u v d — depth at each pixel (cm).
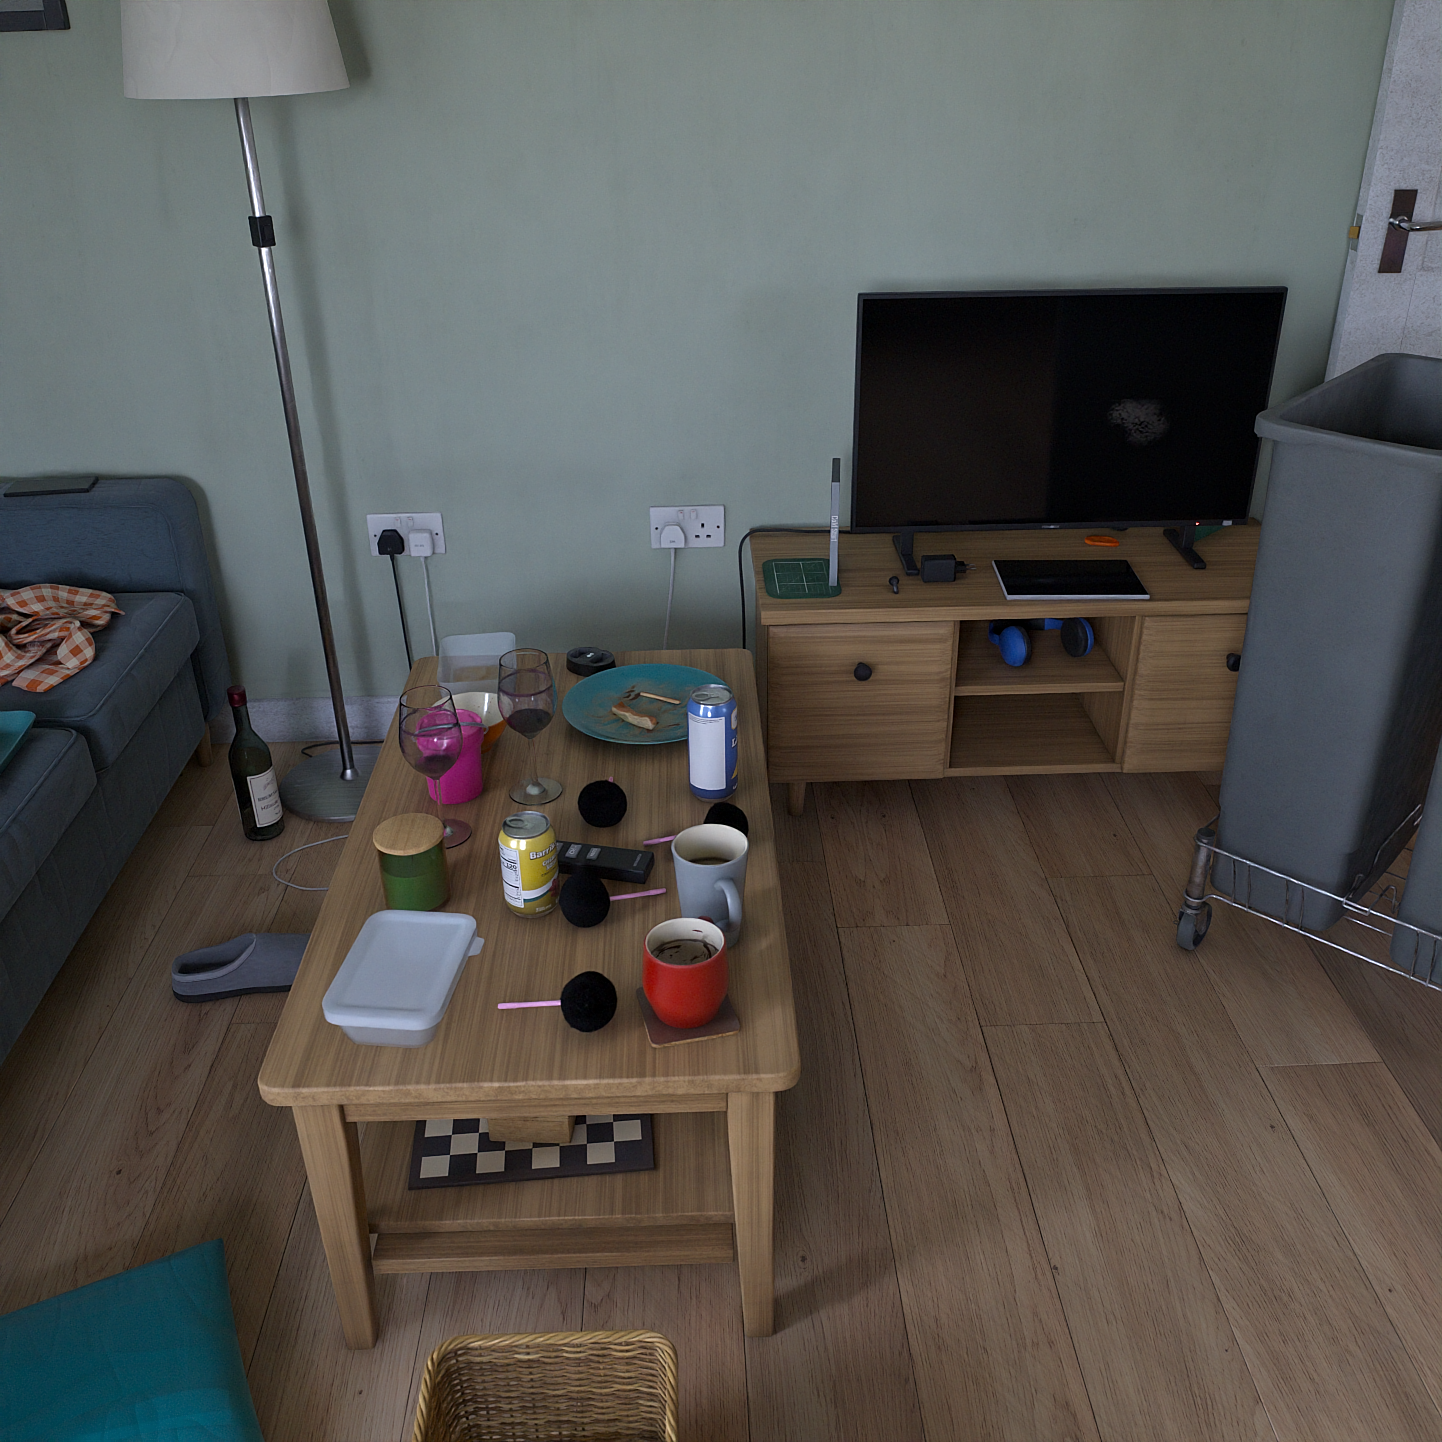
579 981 141.0
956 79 231.9
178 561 250.0
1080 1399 151.6
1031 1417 149.8
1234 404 238.5
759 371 254.8
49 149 232.6
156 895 239.2
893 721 243.3
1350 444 172.2
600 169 237.1
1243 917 229.1
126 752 225.9
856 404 236.7
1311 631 187.3
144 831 233.0
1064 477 244.0
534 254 243.6
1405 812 214.4
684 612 277.8
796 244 244.1
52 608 228.0
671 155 236.4
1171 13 227.8
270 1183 181.0
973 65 230.9
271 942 215.5
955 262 246.4
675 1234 156.4
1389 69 222.8
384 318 248.1
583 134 234.3
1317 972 216.1
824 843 250.8
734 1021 143.1
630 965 152.2
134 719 220.2
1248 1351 156.4
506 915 160.7
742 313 249.6
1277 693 194.7
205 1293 154.6
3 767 187.6
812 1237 172.0
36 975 192.6
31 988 191.0
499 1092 136.7
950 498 245.2
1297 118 236.2
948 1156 183.6
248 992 214.8
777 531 263.4
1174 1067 197.8
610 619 278.0
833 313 250.1
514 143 234.7
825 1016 208.9
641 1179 161.3
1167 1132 186.7
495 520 267.2
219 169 235.1
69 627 222.8
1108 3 226.9
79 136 231.8
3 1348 146.4
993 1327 160.0
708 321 250.2
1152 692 242.1
